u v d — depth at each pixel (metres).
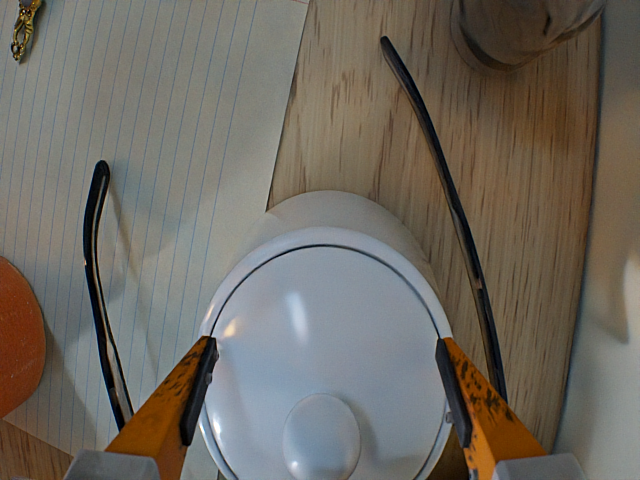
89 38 0.187
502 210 0.186
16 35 0.186
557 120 0.180
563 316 0.189
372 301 0.126
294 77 0.185
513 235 0.187
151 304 0.198
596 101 0.179
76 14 0.186
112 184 0.193
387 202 0.188
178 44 0.185
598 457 0.162
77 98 0.190
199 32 0.184
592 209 0.187
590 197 0.184
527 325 0.190
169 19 0.185
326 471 0.101
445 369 0.115
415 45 0.181
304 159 0.188
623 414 0.149
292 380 0.123
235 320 0.130
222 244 0.193
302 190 0.190
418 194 0.187
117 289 0.198
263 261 0.132
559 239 0.186
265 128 0.187
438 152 0.153
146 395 0.203
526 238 0.186
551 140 0.182
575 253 0.186
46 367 0.205
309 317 0.124
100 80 0.189
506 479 0.075
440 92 0.182
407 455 0.130
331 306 0.125
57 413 0.207
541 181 0.184
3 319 0.174
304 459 0.101
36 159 0.194
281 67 0.184
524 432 0.088
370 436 0.124
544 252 0.187
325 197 0.173
